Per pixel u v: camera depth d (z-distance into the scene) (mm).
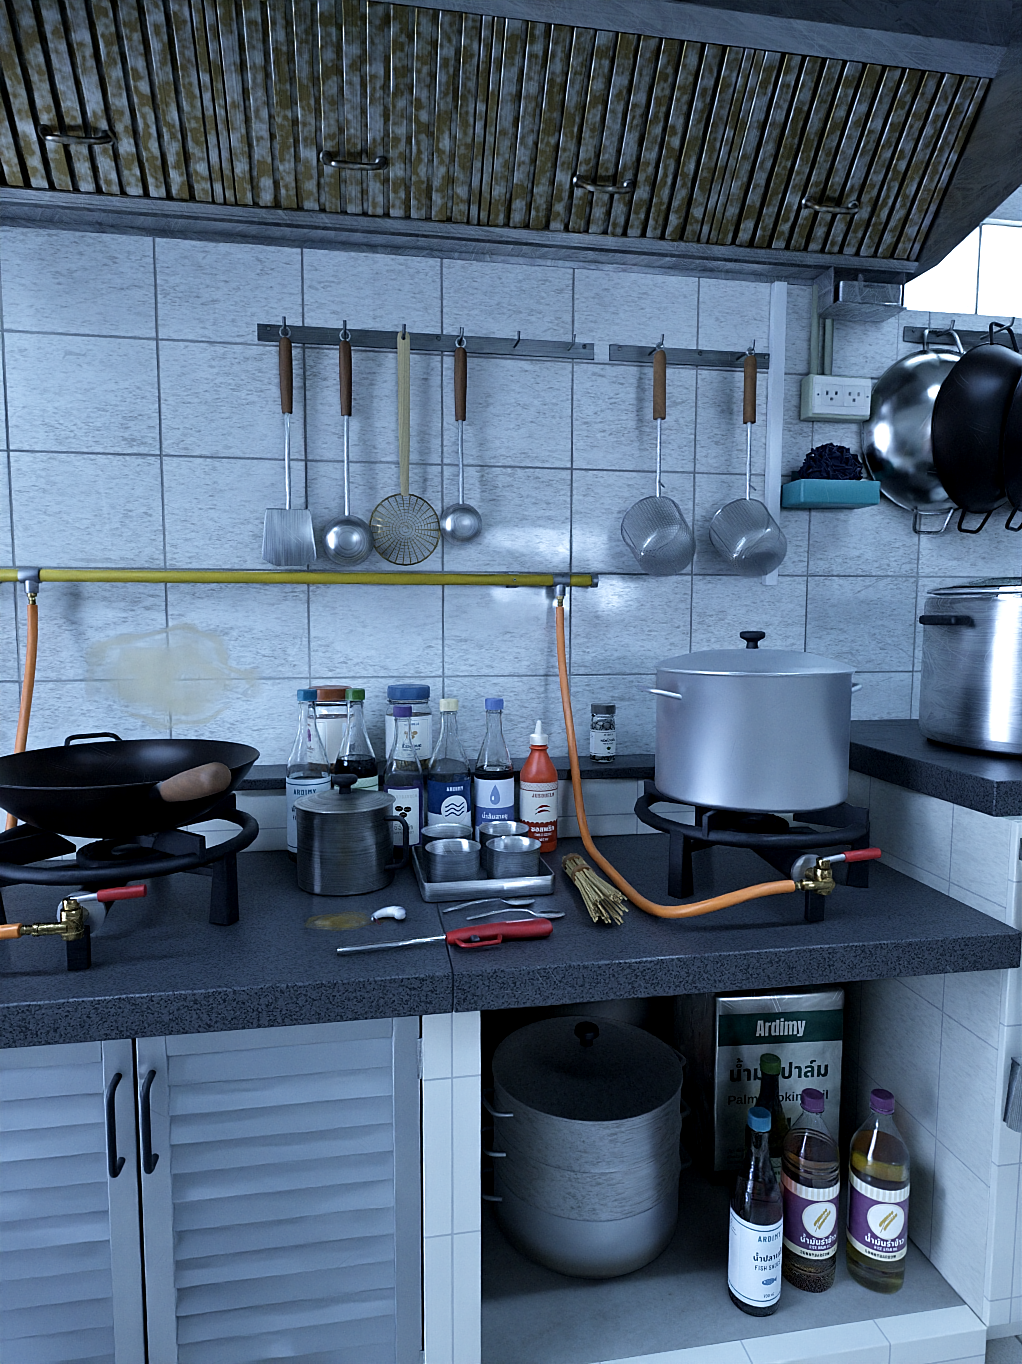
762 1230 1139
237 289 1443
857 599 1695
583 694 1614
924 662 1396
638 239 1475
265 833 1411
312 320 1469
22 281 1385
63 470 1422
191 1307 954
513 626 1579
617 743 1635
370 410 1499
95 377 1417
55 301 1396
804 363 1630
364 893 1205
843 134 1422
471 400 1528
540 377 1546
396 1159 977
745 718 1145
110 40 1199
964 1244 1181
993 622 1247
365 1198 980
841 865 1343
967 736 1289
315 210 1383
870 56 1329
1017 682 1228
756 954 1006
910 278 1590
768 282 1599
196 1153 944
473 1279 1003
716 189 1439
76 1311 937
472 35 1249
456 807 1369
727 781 1162
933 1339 1125
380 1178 977
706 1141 1424
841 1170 1459
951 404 1560
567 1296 1189
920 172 1464
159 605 1468
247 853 1401
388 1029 961
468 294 1510
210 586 1479
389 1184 988
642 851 1418
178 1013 895
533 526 1568
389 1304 997
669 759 1237
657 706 1285
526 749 1605
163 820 1047
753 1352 1100
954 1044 1197
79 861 1097
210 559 1475
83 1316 936
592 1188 1186
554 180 1413
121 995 885
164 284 1423
